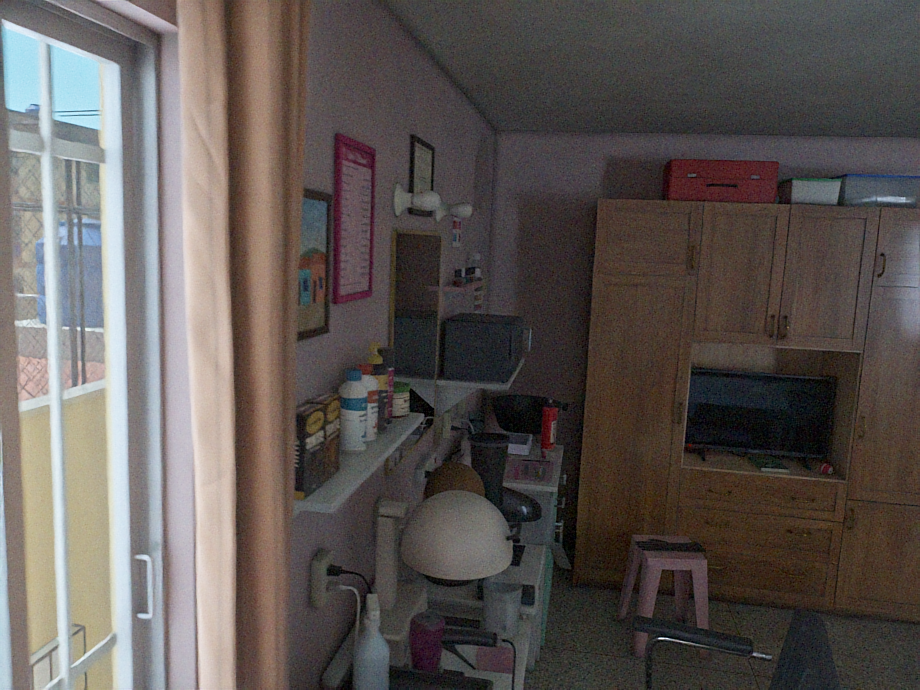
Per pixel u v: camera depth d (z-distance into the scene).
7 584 0.881
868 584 3.677
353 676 1.645
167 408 1.175
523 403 4.323
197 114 1.015
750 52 2.372
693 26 2.121
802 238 3.525
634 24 2.126
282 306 1.134
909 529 3.609
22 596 0.906
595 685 3.085
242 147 1.046
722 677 3.182
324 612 1.860
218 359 1.059
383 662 1.630
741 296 3.608
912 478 3.577
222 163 1.022
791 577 3.740
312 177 1.594
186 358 1.158
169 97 1.107
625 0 1.922
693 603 3.836
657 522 3.824
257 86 1.030
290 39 1.084
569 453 4.448
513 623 2.148
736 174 3.647
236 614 1.162
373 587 2.247
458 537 1.825
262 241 1.060
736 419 3.902
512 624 2.142
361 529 2.134
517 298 4.382
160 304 1.149
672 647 3.404
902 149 3.918
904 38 2.151
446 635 1.731
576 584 3.994
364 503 2.147
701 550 3.376
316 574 1.738
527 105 3.453
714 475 3.734
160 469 1.179
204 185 1.028
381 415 1.863
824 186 3.585
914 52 2.292
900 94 2.888
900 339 3.506
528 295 4.369
